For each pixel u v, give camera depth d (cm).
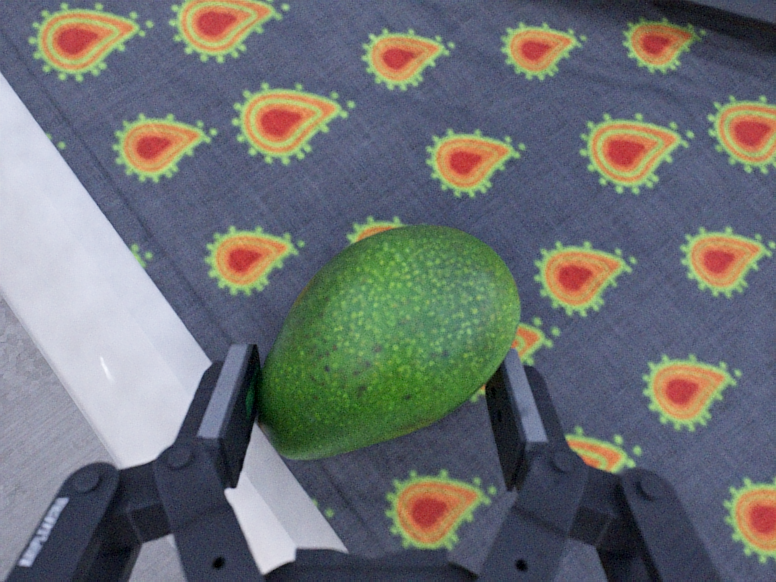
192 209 18.0
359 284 12.1
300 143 18.6
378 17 19.7
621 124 19.3
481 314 12.0
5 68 18.6
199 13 19.4
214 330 17.2
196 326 17.2
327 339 12.1
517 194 18.6
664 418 17.4
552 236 18.4
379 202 18.3
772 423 17.5
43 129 18.3
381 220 18.2
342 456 16.7
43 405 74.4
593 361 17.6
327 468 16.6
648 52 20.0
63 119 18.4
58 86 18.6
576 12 20.1
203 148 18.4
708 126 19.5
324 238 18.0
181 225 17.9
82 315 17.6
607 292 18.1
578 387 17.5
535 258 18.2
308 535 16.3
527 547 9.4
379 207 18.3
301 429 13.2
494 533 16.5
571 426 17.2
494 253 13.4
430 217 18.3
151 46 19.0
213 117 18.6
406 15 19.8
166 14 19.3
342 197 18.3
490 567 9.0
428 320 11.6
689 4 18.2
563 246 18.4
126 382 17.3
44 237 17.9
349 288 12.1
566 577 16.3
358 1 19.8
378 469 16.7
